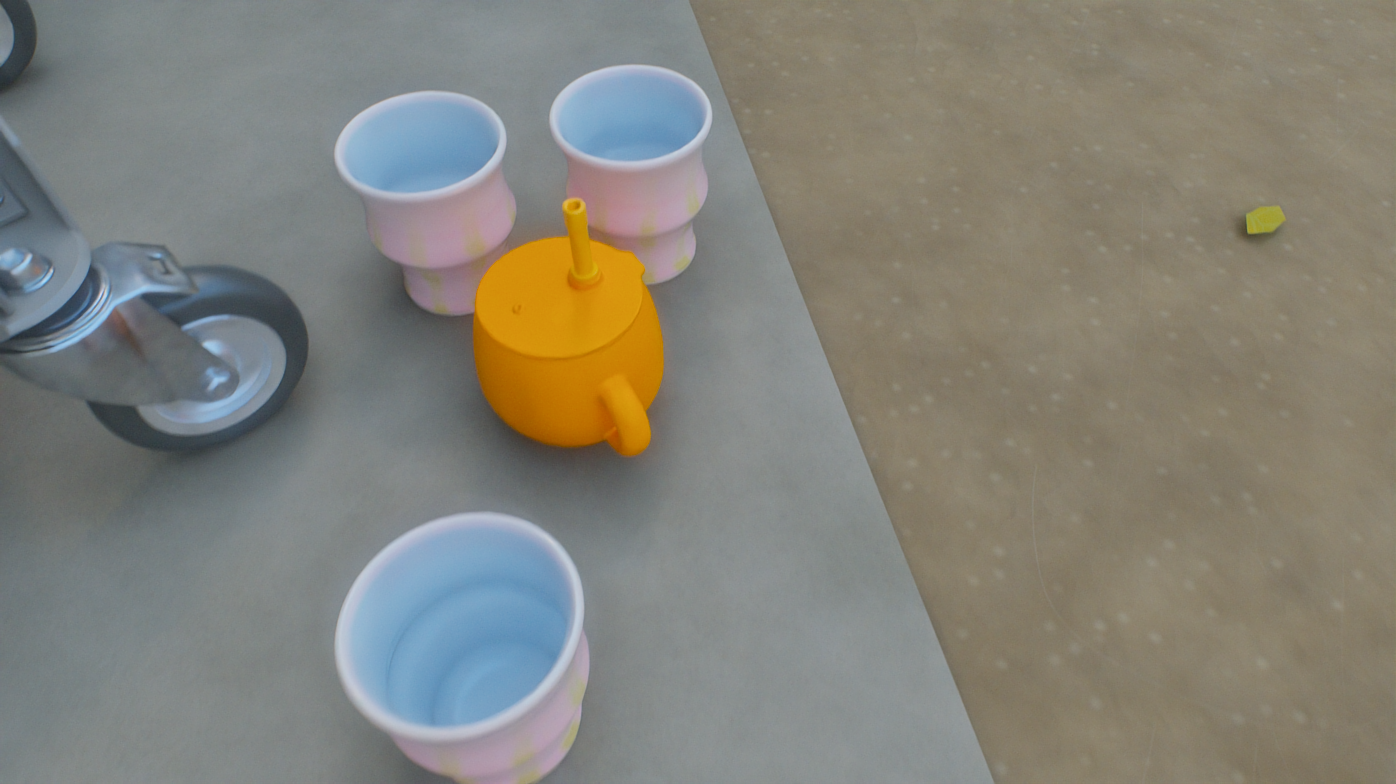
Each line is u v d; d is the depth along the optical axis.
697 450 0.474
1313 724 0.398
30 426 0.486
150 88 0.649
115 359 0.392
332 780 0.384
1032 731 0.397
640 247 0.517
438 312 0.527
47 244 0.385
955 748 0.389
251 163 0.603
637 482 0.464
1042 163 0.605
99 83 0.653
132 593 0.432
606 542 0.444
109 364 0.390
